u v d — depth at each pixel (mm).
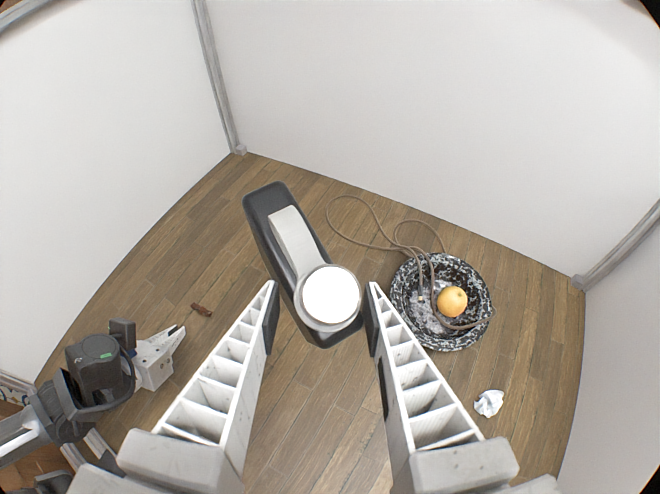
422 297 610
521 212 581
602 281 511
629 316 364
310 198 799
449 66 439
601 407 335
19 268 404
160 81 582
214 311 608
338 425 465
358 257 680
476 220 679
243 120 836
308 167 862
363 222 742
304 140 782
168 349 422
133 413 463
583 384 431
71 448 373
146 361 360
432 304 592
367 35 468
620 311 401
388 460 420
